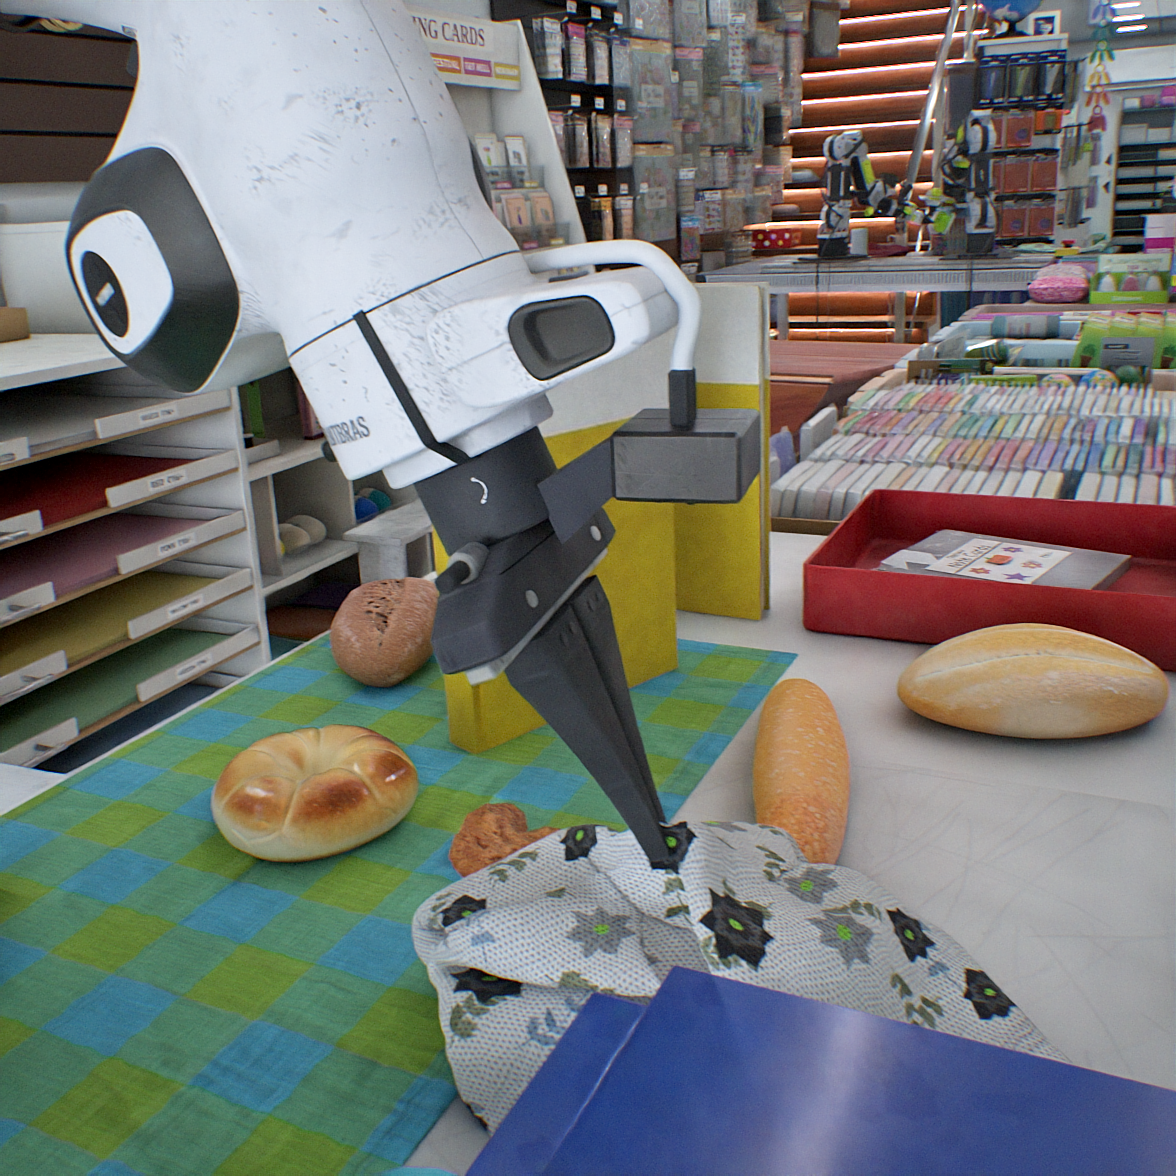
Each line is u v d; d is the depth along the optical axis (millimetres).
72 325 2389
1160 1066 425
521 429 397
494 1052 410
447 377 374
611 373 709
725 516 870
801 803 552
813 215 6354
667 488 382
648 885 446
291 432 3006
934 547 940
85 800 661
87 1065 454
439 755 691
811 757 586
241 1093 435
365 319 372
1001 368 1870
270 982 497
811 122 6851
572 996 417
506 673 406
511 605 377
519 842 560
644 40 4797
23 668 1836
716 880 431
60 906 559
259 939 527
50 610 2171
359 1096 431
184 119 384
